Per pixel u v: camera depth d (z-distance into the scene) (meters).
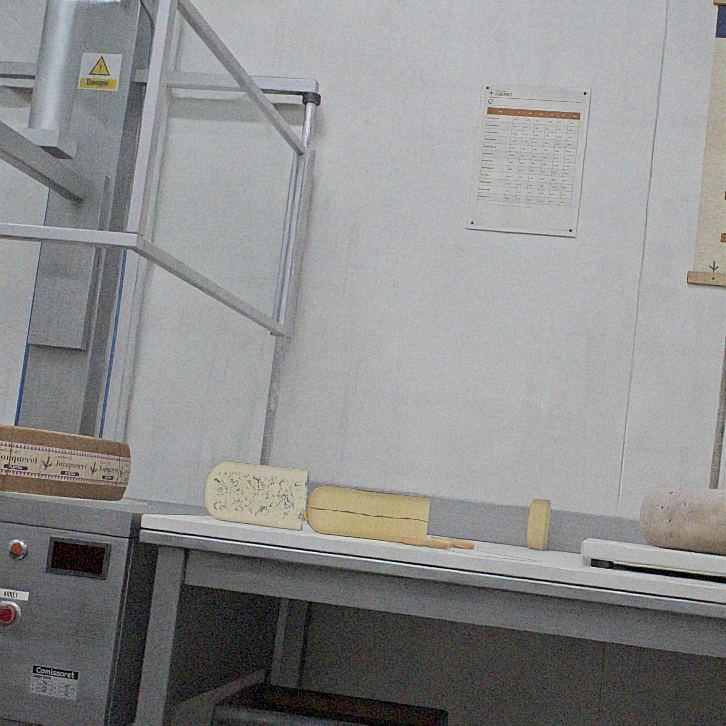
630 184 2.661
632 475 2.590
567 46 2.721
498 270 2.689
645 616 1.686
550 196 2.683
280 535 1.746
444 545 1.797
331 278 2.751
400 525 1.856
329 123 2.794
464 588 1.732
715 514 1.840
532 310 2.666
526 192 2.693
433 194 2.734
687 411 2.586
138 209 1.841
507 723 2.575
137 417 2.791
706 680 2.517
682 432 2.582
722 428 2.300
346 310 2.737
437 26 2.777
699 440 2.575
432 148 2.746
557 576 1.674
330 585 1.765
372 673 2.634
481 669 2.596
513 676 2.584
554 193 2.682
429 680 2.612
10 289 2.881
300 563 1.738
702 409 2.581
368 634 2.646
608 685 2.549
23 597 1.799
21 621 1.796
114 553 1.784
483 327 2.680
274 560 1.745
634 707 2.535
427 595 1.740
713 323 2.597
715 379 2.583
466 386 2.671
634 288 2.634
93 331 2.729
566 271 2.663
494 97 2.730
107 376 2.774
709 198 2.627
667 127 2.662
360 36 2.806
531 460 2.629
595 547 1.815
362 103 2.787
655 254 2.635
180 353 2.792
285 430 2.729
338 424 2.710
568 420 2.626
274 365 2.678
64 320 2.707
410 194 2.743
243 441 2.743
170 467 2.764
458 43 2.764
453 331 2.690
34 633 1.790
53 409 2.722
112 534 1.787
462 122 2.741
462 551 1.824
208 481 1.913
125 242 1.839
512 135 2.713
